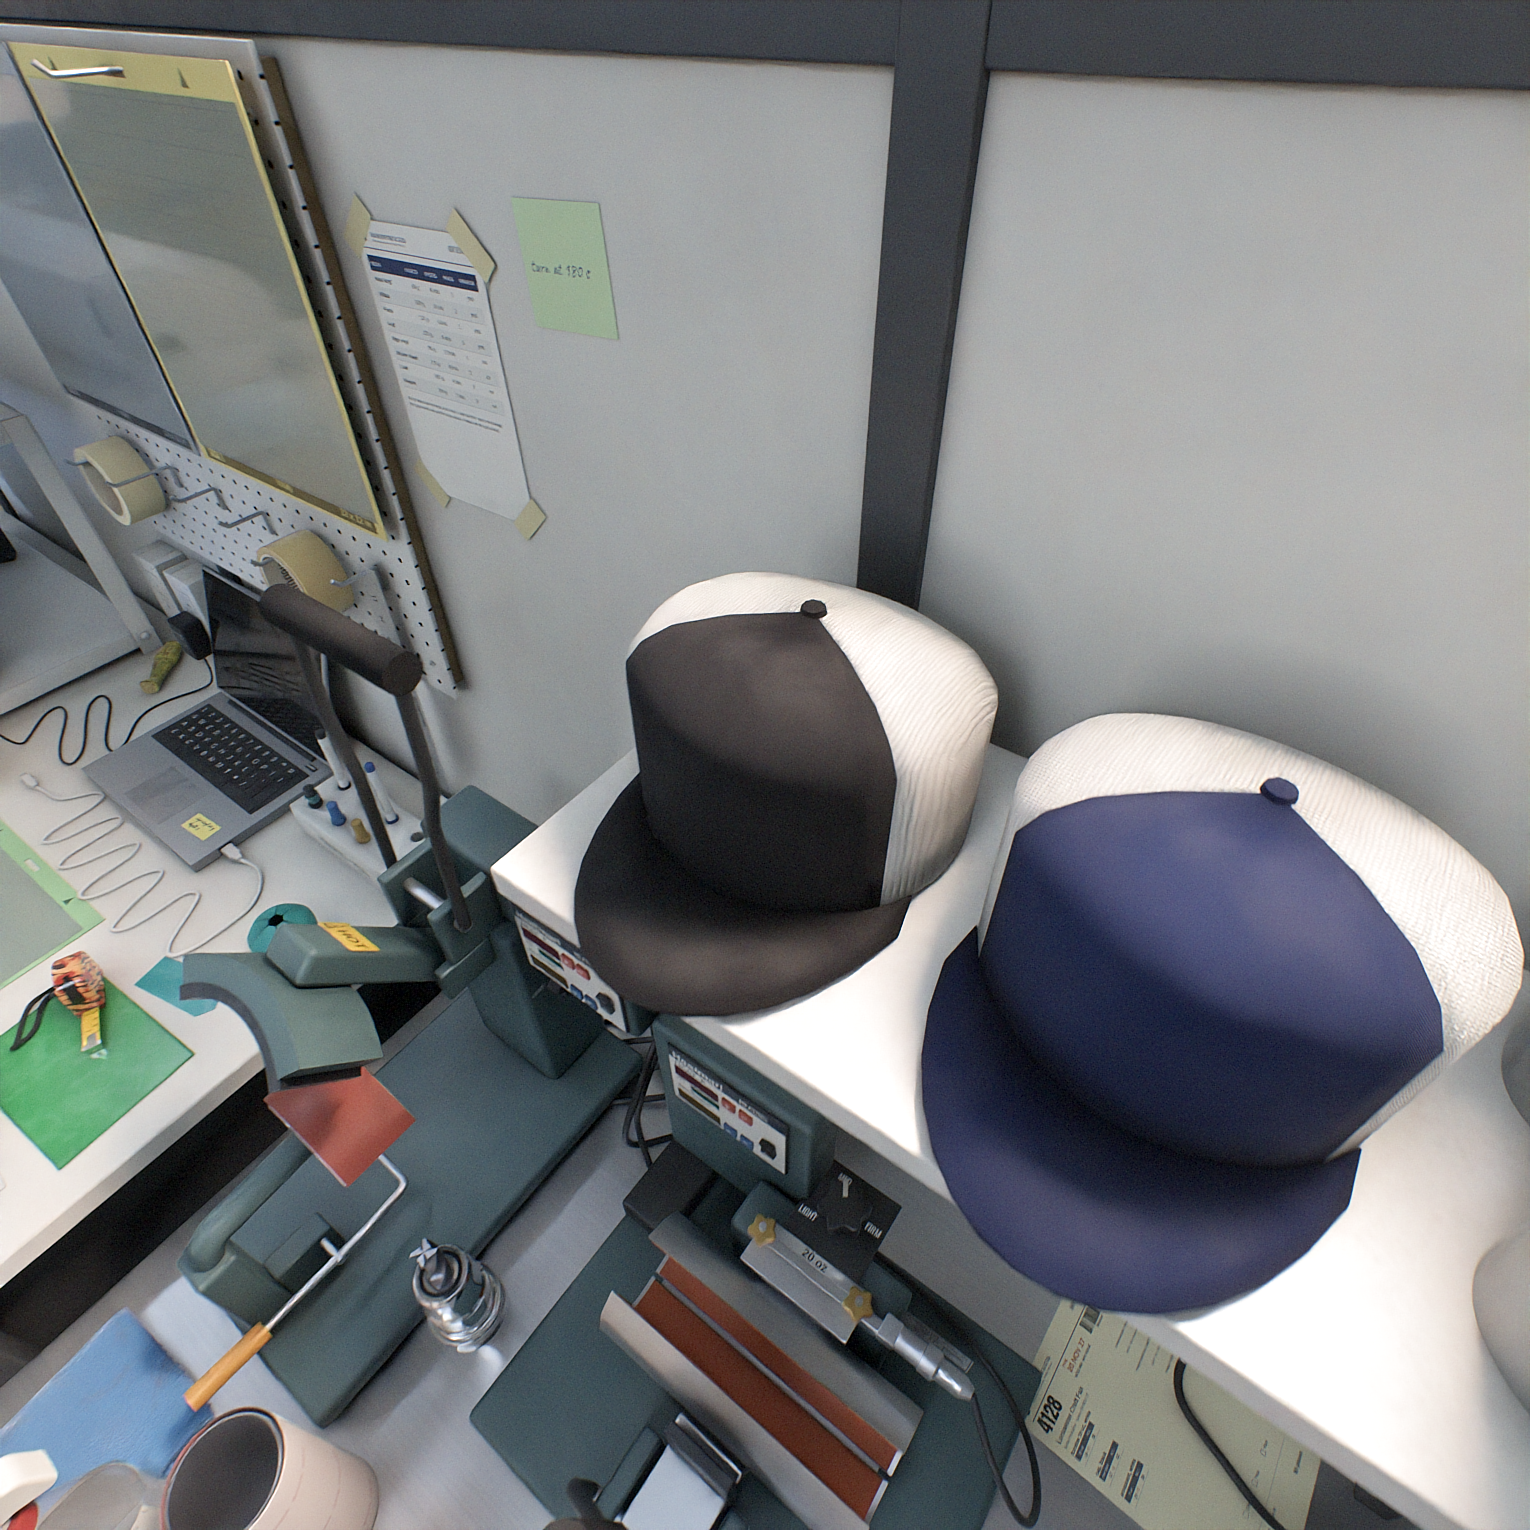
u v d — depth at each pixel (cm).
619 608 71.8
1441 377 32.2
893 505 49.0
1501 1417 29.4
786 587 44.8
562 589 75.2
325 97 58.8
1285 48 29.4
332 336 70.6
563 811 50.6
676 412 56.0
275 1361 76.9
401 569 86.4
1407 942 28.6
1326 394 34.6
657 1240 70.6
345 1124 73.8
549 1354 76.5
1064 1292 31.2
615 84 45.5
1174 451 39.3
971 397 43.6
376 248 64.3
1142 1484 72.4
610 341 55.9
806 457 51.8
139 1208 97.1
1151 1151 34.5
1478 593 35.3
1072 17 32.2
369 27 52.3
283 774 120.0
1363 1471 29.1
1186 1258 32.0
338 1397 75.0
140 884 108.5
